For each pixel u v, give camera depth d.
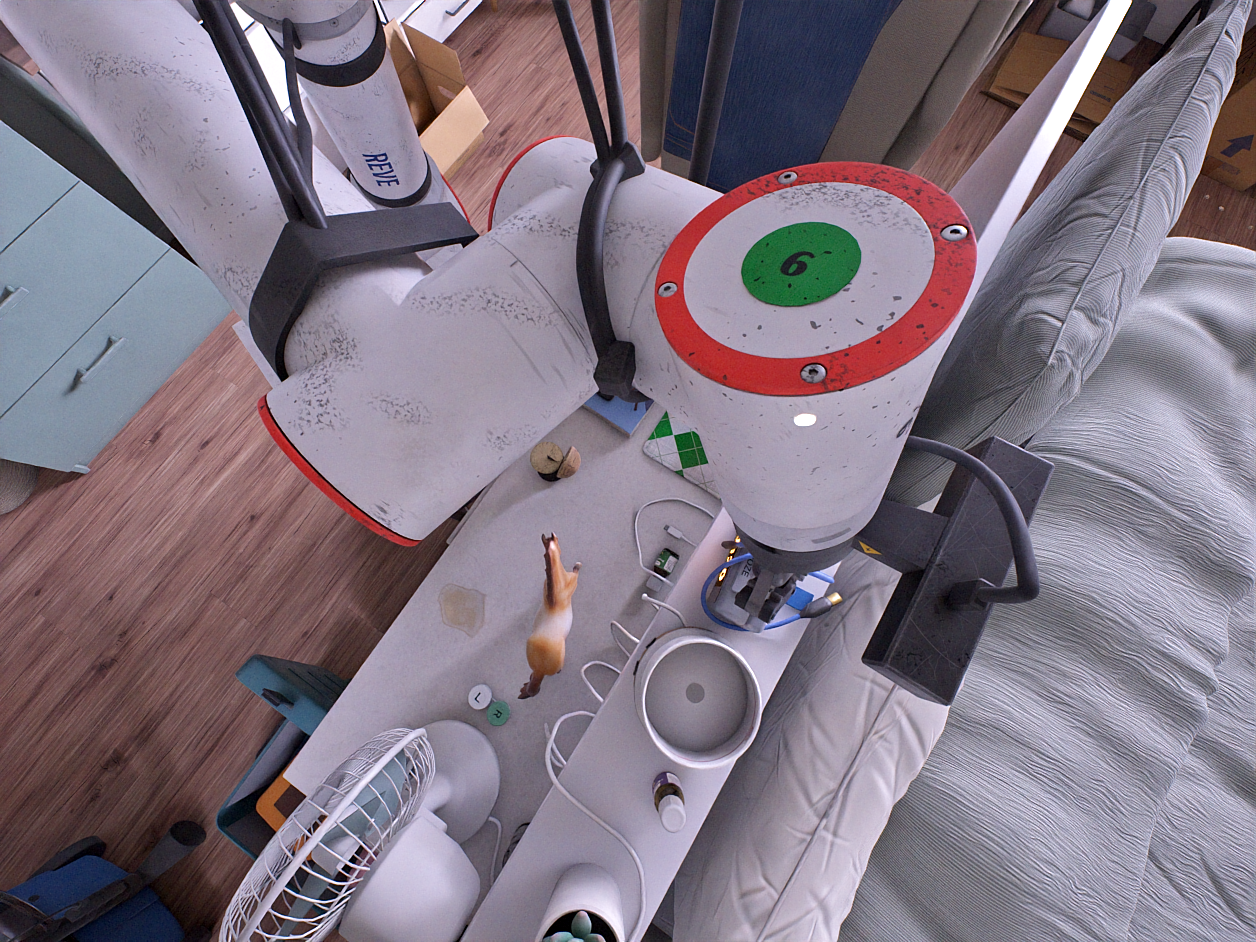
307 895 0.467
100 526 1.500
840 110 0.631
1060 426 0.885
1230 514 0.776
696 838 0.628
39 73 1.132
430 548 1.488
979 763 0.703
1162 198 0.573
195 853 1.297
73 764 1.345
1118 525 0.785
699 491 0.780
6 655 1.411
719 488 0.216
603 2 0.152
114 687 1.392
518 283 0.169
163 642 1.421
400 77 1.673
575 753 0.474
